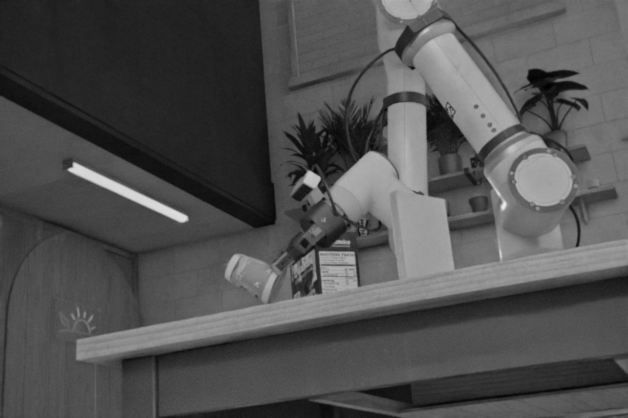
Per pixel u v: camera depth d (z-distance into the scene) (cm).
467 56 157.7
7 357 520.1
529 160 147.1
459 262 567.9
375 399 152.3
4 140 463.3
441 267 130.7
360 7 652.9
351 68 634.7
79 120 447.0
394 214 129.3
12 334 527.6
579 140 557.0
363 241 584.0
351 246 192.8
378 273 589.4
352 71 637.1
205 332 132.2
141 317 660.4
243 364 134.8
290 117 653.7
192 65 567.7
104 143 476.2
